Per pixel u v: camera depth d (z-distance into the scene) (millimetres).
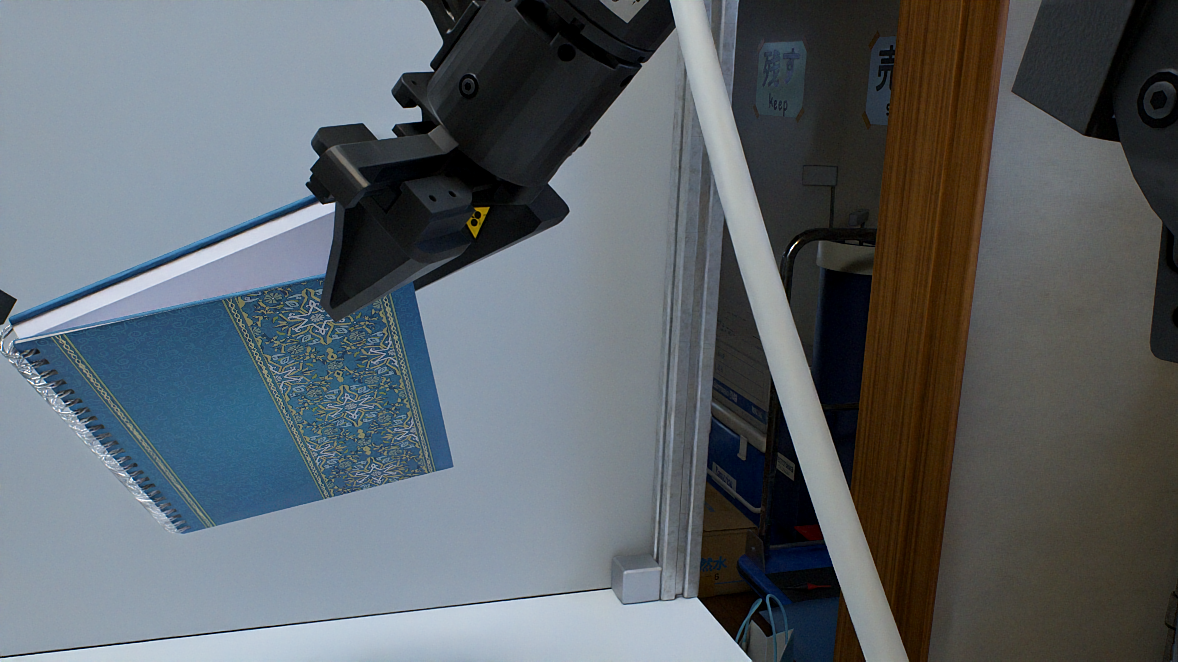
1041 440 1352
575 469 769
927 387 1271
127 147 629
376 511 730
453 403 729
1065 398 1348
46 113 612
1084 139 1264
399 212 357
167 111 631
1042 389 1333
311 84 653
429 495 739
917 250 1267
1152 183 124
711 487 2689
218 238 434
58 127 616
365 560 736
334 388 499
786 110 3162
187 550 696
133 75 621
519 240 441
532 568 777
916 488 1300
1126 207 1306
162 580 696
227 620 716
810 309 3067
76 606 683
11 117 607
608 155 721
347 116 663
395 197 356
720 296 3659
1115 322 1343
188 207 647
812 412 147
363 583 740
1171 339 139
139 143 631
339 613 739
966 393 1299
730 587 2466
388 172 356
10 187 615
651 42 357
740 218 156
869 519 1388
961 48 1186
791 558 2309
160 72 625
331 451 552
